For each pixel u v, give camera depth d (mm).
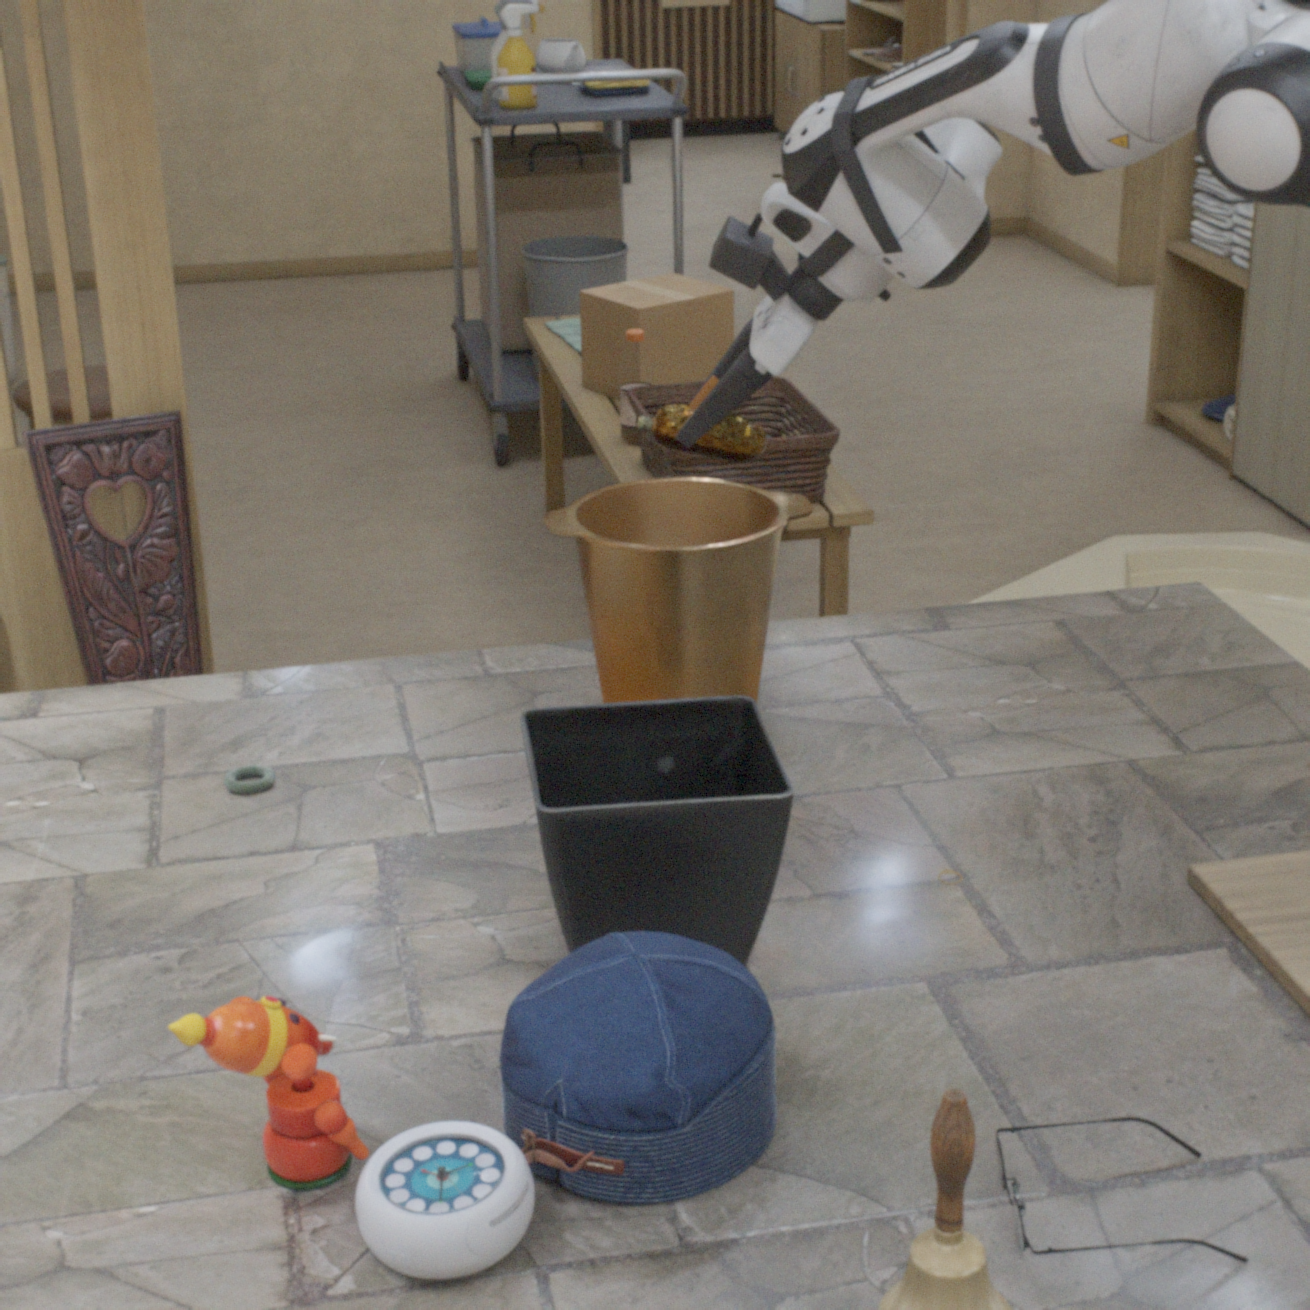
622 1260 1358
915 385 6041
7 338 6179
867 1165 1444
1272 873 1769
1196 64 1498
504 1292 1332
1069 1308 1311
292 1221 1400
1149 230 7018
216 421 5827
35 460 2626
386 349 6498
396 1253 1325
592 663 2240
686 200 8537
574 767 1747
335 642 4372
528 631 4409
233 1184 1437
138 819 1930
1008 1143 1464
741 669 2061
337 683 2203
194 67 7090
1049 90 1575
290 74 7157
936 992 1641
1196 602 2369
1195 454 5417
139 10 2542
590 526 2109
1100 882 1795
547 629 4417
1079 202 7349
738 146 9651
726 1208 1404
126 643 2685
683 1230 1384
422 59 7221
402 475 5370
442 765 2021
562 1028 1419
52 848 1882
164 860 1857
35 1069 1567
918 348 6407
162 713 2141
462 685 2193
